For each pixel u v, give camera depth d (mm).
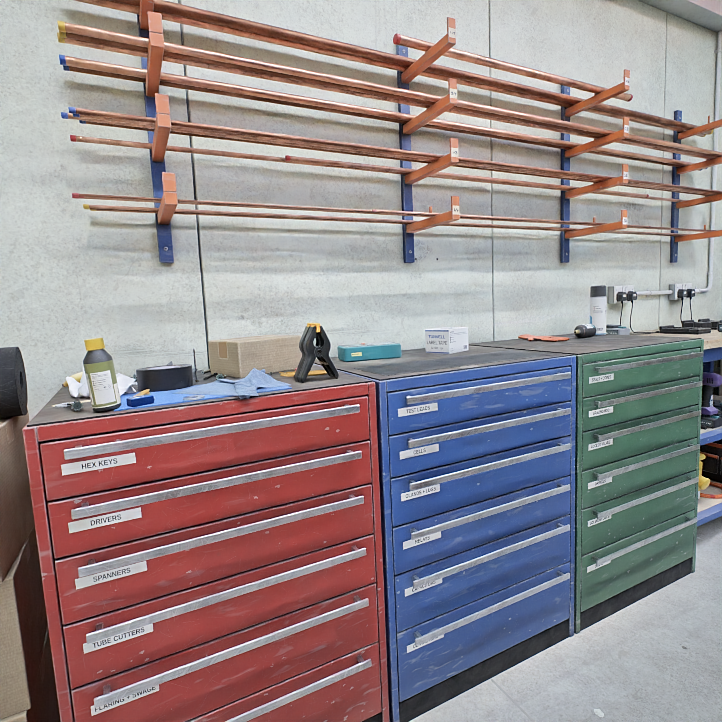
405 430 1155
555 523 1437
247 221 1490
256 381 1066
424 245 1804
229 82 1432
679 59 2436
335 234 1632
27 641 1008
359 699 1157
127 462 874
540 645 1457
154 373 1061
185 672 925
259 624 1023
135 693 913
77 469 837
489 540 1315
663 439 1666
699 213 2629
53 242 1261
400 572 1183
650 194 2415
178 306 1417
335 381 1117
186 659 954
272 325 1555
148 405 913
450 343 1582
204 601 931
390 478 1156
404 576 1190
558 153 2093
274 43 1449
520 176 2001
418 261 1797
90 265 1304
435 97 1498
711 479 2373
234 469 968
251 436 978
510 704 1278
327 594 1092
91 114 1080
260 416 984
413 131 1680
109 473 862
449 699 1300
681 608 1632
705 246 2682
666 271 2531
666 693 1290
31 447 803
